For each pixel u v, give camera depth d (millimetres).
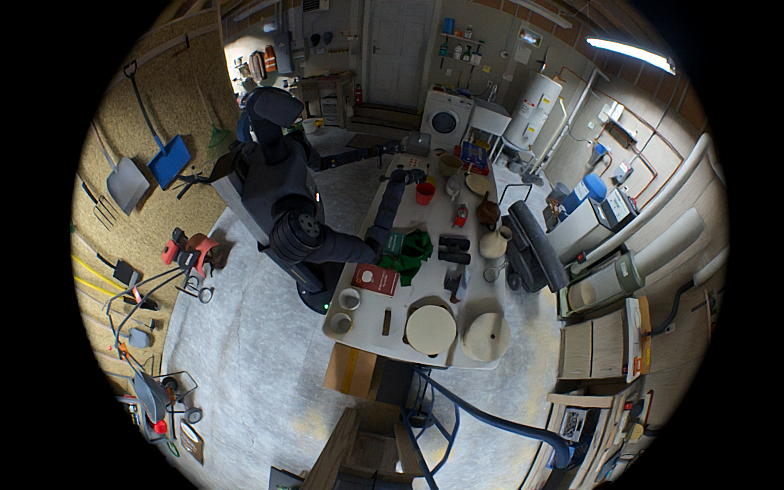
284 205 375
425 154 1250
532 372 1110
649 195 677
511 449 657
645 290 624
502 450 669
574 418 538
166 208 828
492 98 2204
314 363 1082
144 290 534
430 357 591
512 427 182
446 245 862
